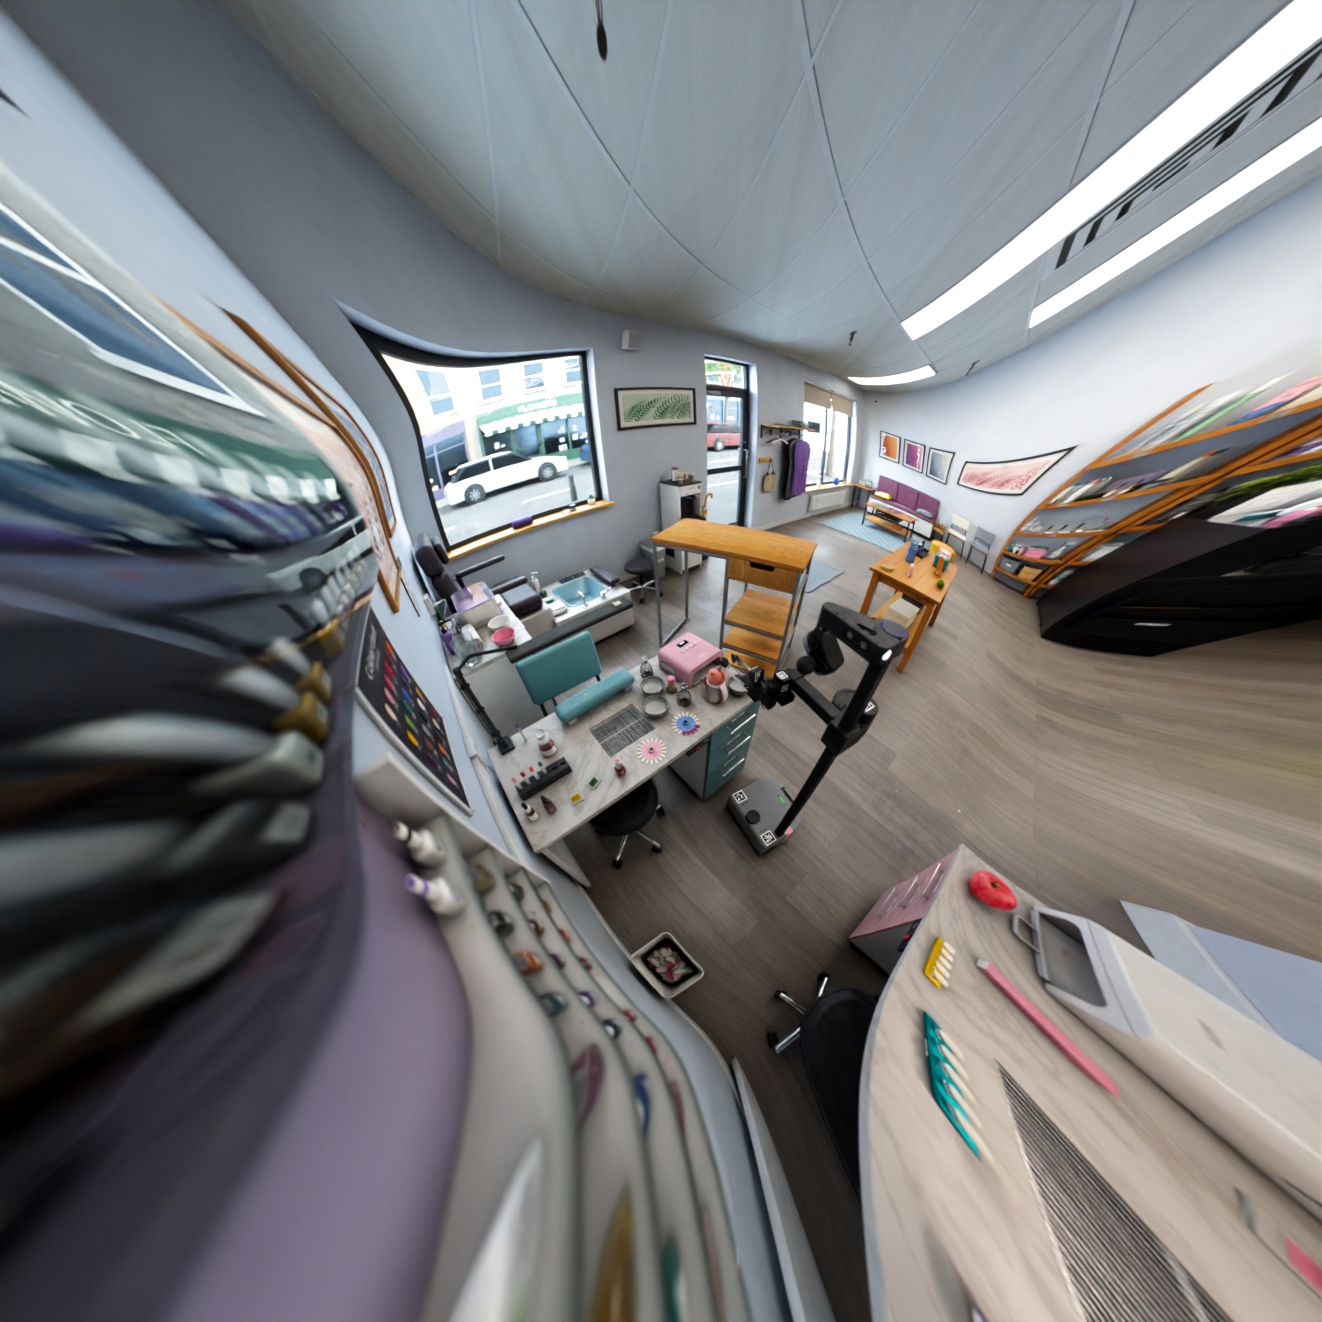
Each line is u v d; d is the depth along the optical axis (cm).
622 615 288.6
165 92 108.9
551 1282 14.0
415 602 127.6
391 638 69.6
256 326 75.1
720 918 136.1
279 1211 11.9
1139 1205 46.5
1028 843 129.2
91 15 105.8
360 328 131.6
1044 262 207.4
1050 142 149.7
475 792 80.6
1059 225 186.3
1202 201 225.8
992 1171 45.3
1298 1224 48.6
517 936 34.3
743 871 152.2
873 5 104.5
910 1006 53.0
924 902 75.4
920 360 272.3
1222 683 218.2
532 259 135.7
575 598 309.7
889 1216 42.8
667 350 228.2
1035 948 58.6
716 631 297.0
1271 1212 48.6
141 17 107.3
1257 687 214.5
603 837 168.9
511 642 161.1
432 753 59.5
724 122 108.6
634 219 122.8
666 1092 27.7
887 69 112.6
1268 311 271.3
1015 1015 53.3
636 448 291.2
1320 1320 45.9
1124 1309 45.0
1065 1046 51.0
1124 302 287.4
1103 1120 49.2
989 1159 44.2
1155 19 136.8
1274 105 191.1
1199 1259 45.8
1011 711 202.5
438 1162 15.0
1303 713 196.1
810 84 108.5
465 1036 17.6
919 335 227.6
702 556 405.0
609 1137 20.8
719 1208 30.1
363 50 106.2
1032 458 324.0
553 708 199.9
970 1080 48.7
